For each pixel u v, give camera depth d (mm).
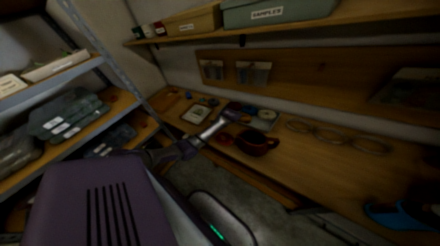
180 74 1250
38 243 99
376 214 409
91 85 1028
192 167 1387
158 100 1285
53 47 811
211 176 1268
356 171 528
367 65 457
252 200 1048
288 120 768
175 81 1410
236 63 735
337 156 582
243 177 1040
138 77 1277
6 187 532
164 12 836
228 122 605
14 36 697
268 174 603
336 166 557
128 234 119
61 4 435
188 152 579
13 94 442
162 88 1539
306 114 753
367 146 579
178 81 1371
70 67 548
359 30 422
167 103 1202
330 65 517
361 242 696
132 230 123
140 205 145
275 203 998
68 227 111
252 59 693
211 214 897
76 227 113
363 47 433
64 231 108
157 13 877
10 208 801
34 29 734
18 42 713
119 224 124
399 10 246
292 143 676
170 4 768
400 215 350
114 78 1127
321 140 648
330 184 520
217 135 819
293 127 739
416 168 488
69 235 107
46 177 145
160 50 1163
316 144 642
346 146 601
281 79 677
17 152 556
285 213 943
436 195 390
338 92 567
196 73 1091
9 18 661
